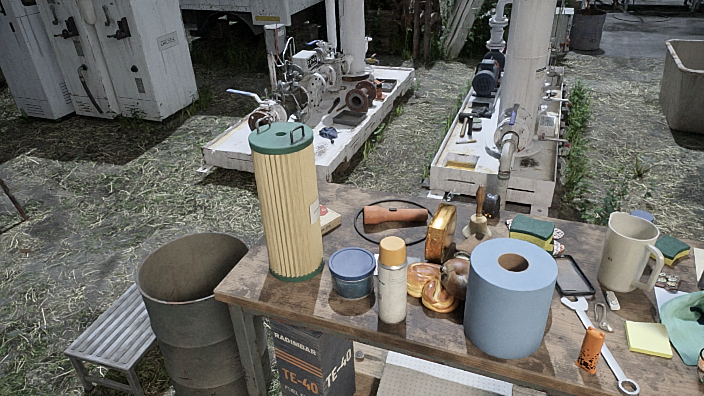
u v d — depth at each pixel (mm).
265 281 1266
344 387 1549
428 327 1112
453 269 1130
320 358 1355
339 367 1477
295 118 3936
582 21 5637
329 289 1231
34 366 2143
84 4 3903
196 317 1588
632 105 4402
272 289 1239
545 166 2983
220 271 1967
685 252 1286
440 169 2932
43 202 3333
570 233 1394
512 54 2821
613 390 957
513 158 2907
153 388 2021
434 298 1142
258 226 2993
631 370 995
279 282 1261
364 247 1373
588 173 3389
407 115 4405
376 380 1680
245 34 7020
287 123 1171
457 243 1373
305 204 1161
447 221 1253
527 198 2827
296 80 3531
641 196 3121
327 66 4108
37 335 2298
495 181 2844
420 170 3522
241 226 3000
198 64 6035
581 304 1145
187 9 5933
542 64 2820
